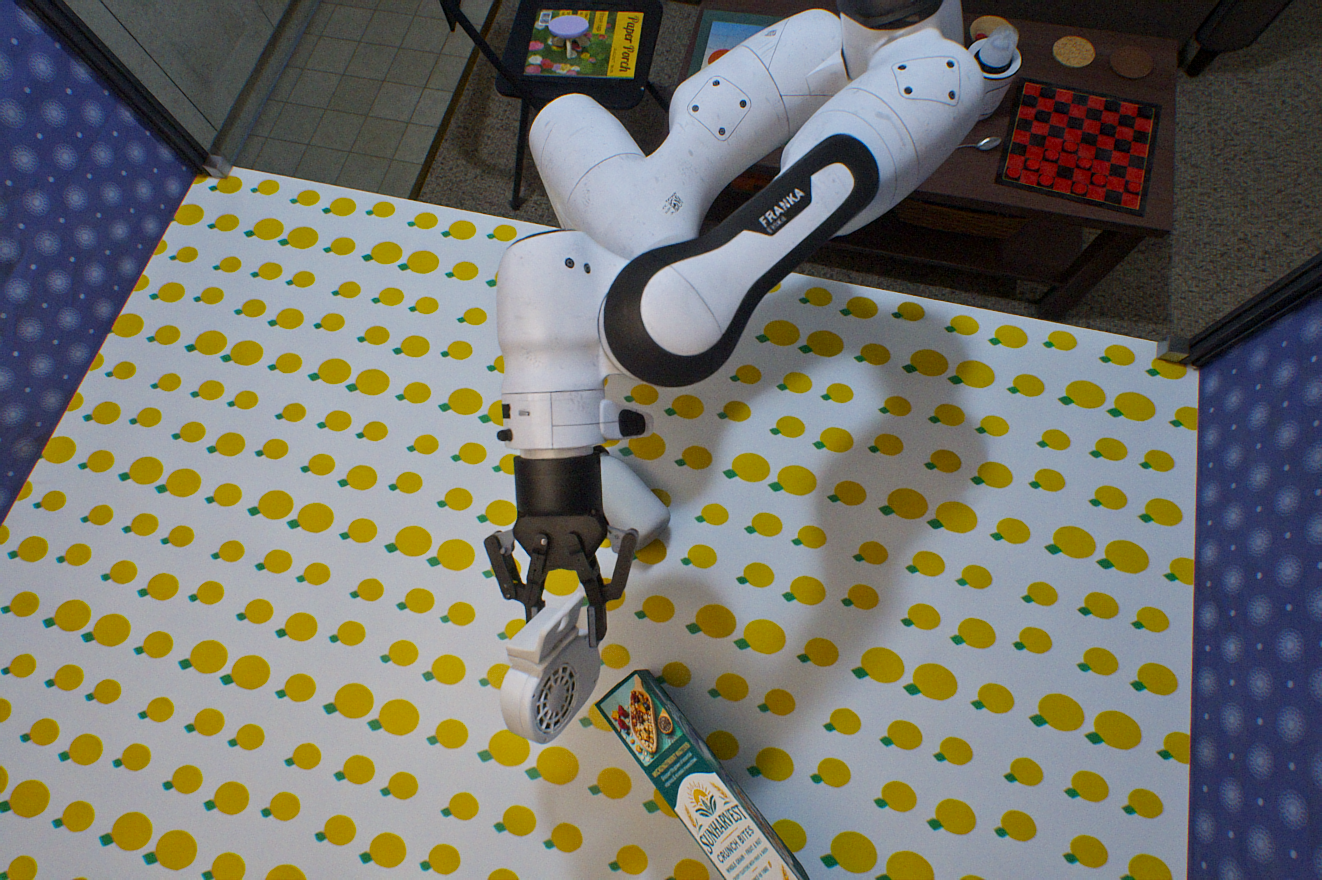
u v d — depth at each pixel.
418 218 1.154
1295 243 1.907
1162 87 1.569
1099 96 1.568
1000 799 0.829
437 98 2.263
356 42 2.366
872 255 1.976
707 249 0.477
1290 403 0.802
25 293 0.982
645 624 0.920
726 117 0.683
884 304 1.050
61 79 0.964
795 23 0.688
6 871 0.871
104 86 1.023
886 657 0.888
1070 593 0.899
